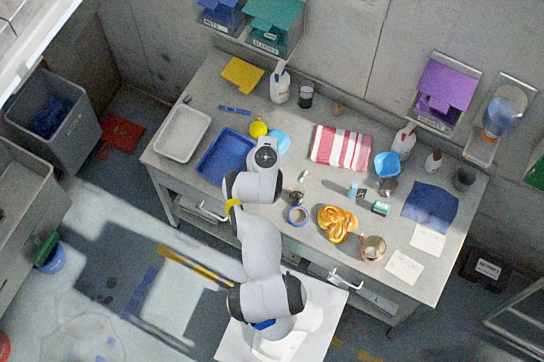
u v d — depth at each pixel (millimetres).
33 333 3246
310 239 2505
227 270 3364
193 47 2976
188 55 3071
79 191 3544
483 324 3223
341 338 3218
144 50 3263
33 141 2869
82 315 3282
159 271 3367
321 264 2648
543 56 1862
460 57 2084
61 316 3280
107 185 3554
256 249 1760
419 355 3174
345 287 3006
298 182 2594
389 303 2973
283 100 2704
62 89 2969
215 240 3426
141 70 3500
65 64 3111
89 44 3234
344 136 2654
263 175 1982
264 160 1971
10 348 3209
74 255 3405
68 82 2861
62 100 3045
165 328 3253
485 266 3223
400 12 2049
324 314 2419
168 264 3380
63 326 3260
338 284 3013
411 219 2524
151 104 3739
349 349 3196
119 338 3235
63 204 2960
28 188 2809
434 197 2558
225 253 3398
